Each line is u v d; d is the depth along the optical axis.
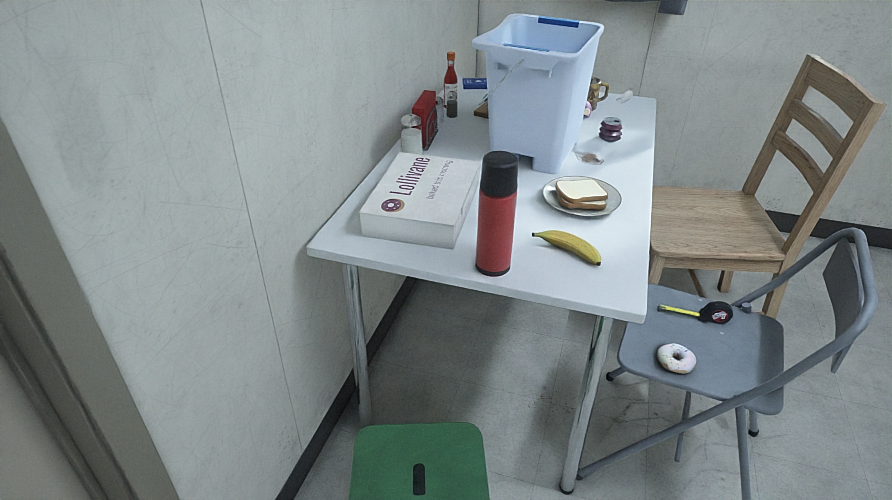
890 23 2.144
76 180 0.763
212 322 1.106
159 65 0.863
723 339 1.493
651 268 1.851
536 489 1.644
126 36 0.797
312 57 1.279
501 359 2.046
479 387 1.943
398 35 1.730
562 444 1.765
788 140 1.877
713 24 2.320
